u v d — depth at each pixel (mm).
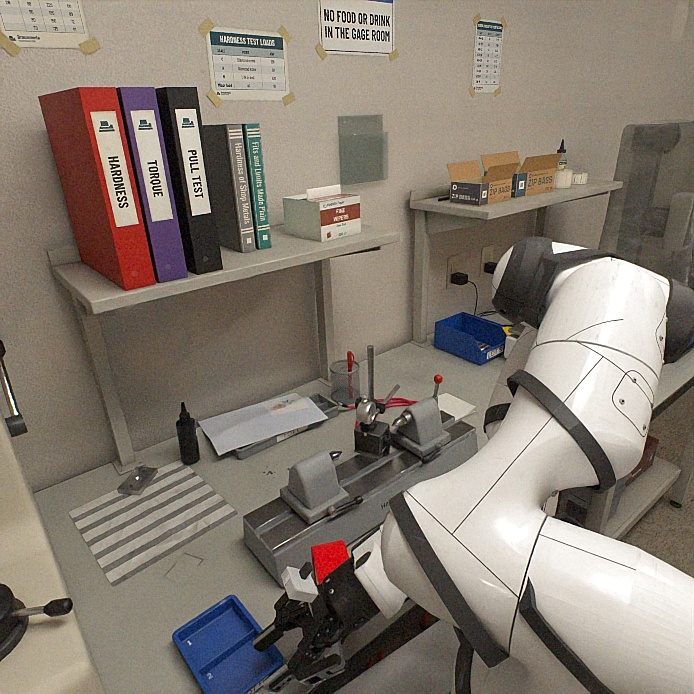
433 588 390
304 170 1297
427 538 399
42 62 895
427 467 1019
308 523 858
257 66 1137
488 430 661
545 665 354
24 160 922
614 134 2225
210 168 1005
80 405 1123
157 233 813
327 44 1227
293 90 1210
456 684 449
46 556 715
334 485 891
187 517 998
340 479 965
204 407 1328
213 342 1285
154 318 1168
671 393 1361
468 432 1091
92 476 1128
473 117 1629
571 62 1867
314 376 1541
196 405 1310
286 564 833
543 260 527
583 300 446
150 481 1100
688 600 331
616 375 406
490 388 1419
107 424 1175
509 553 371
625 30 2026
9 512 711
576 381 411
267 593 836
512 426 427
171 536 954
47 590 666
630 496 1952
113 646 761
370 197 1462
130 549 929
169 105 765
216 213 1044
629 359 412
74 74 929
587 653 333
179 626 787
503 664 433
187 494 1060
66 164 858
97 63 946
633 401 403
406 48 1380
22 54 874
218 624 783
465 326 1723
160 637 771
